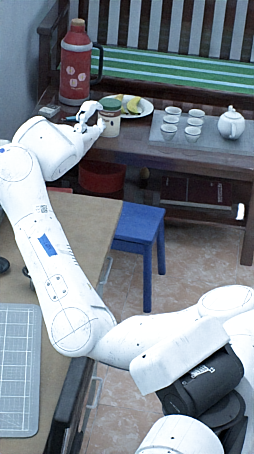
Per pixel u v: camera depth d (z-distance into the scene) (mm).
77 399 1869
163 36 4710
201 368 1258
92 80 4080
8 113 4230
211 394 1241
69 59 3959
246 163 3719
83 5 4691
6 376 2064
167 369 1217
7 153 1659
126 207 3668
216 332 1281
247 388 1323
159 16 4705
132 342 1528
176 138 3858
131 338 1531
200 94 4377
